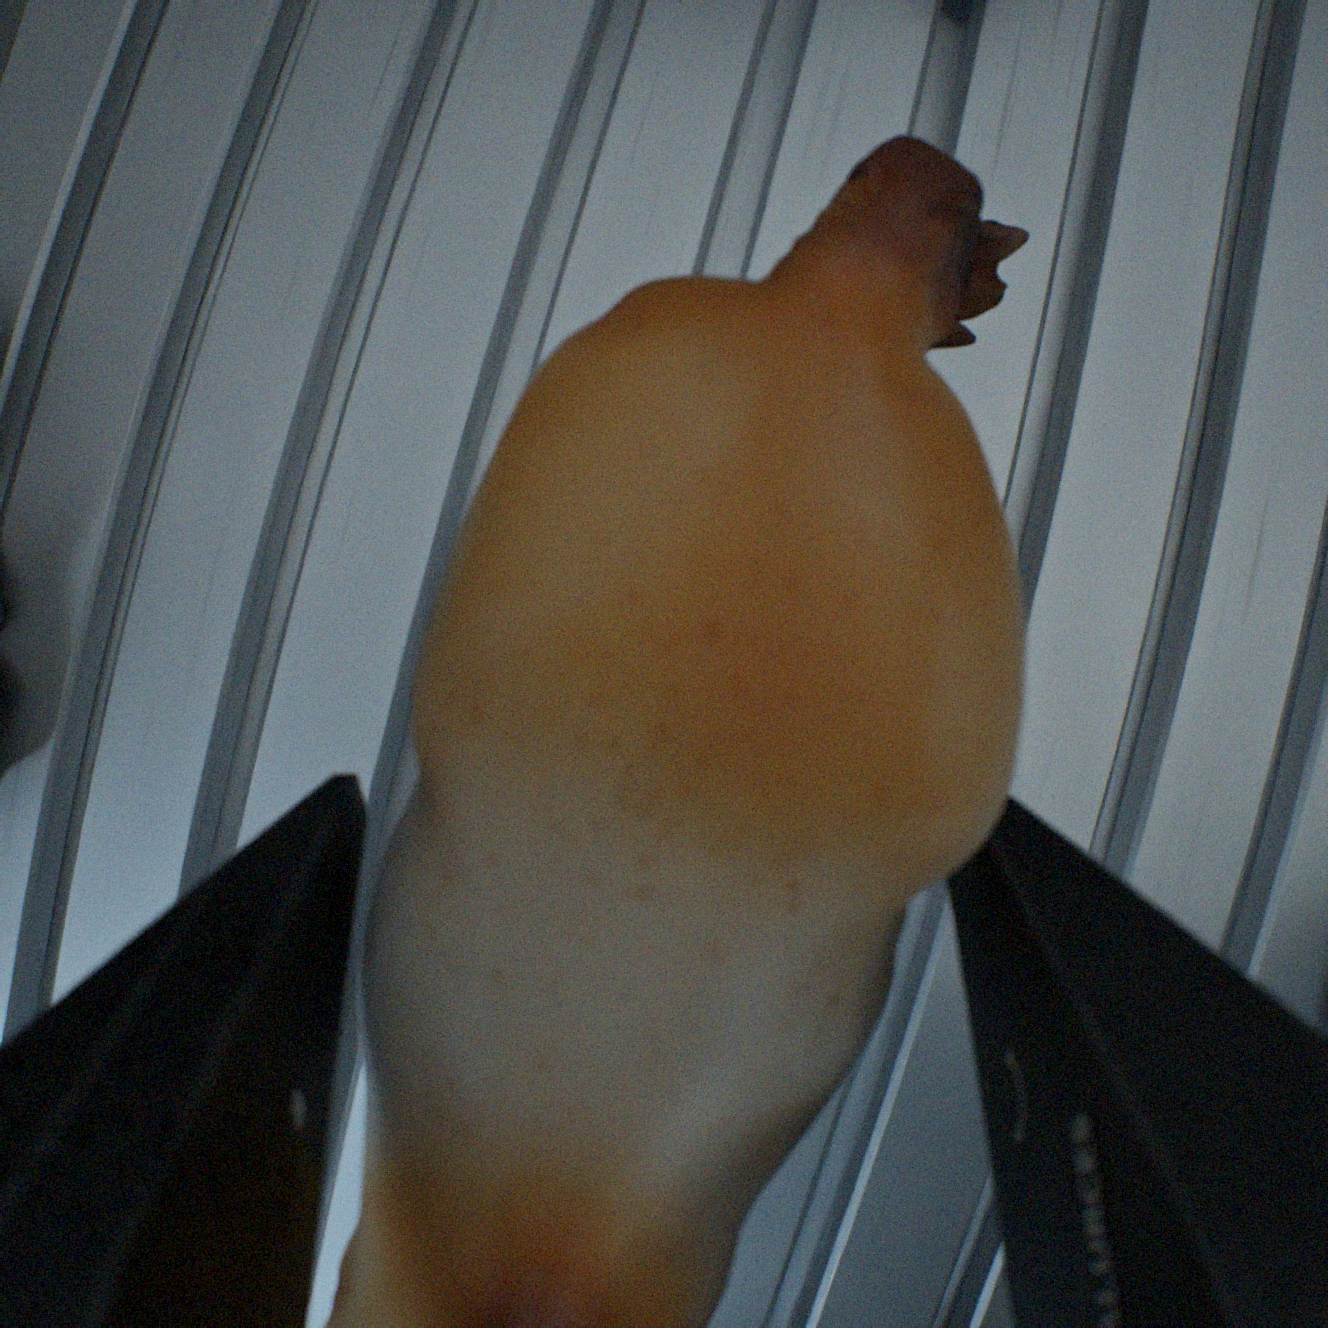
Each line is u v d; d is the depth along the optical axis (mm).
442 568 205
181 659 198
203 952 70
